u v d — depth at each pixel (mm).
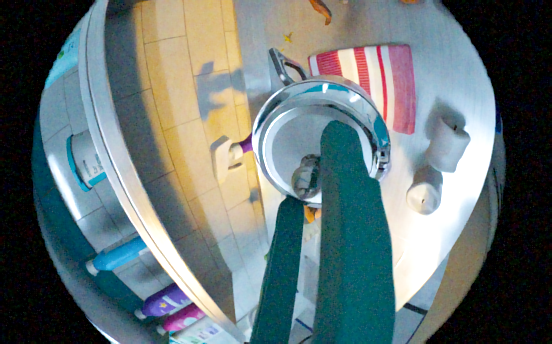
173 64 378
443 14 151
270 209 733
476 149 220
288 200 140
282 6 406
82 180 202
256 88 530
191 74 415
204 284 641
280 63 108
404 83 288
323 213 65
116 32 260
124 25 265
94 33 108
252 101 535
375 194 61
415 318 1195
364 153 104
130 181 192
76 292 183
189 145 470
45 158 212
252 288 867
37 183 189
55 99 203
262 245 803
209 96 465
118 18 245
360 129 98
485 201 381
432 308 312
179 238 521
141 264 450
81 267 306
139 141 382
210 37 410
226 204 606
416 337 243
